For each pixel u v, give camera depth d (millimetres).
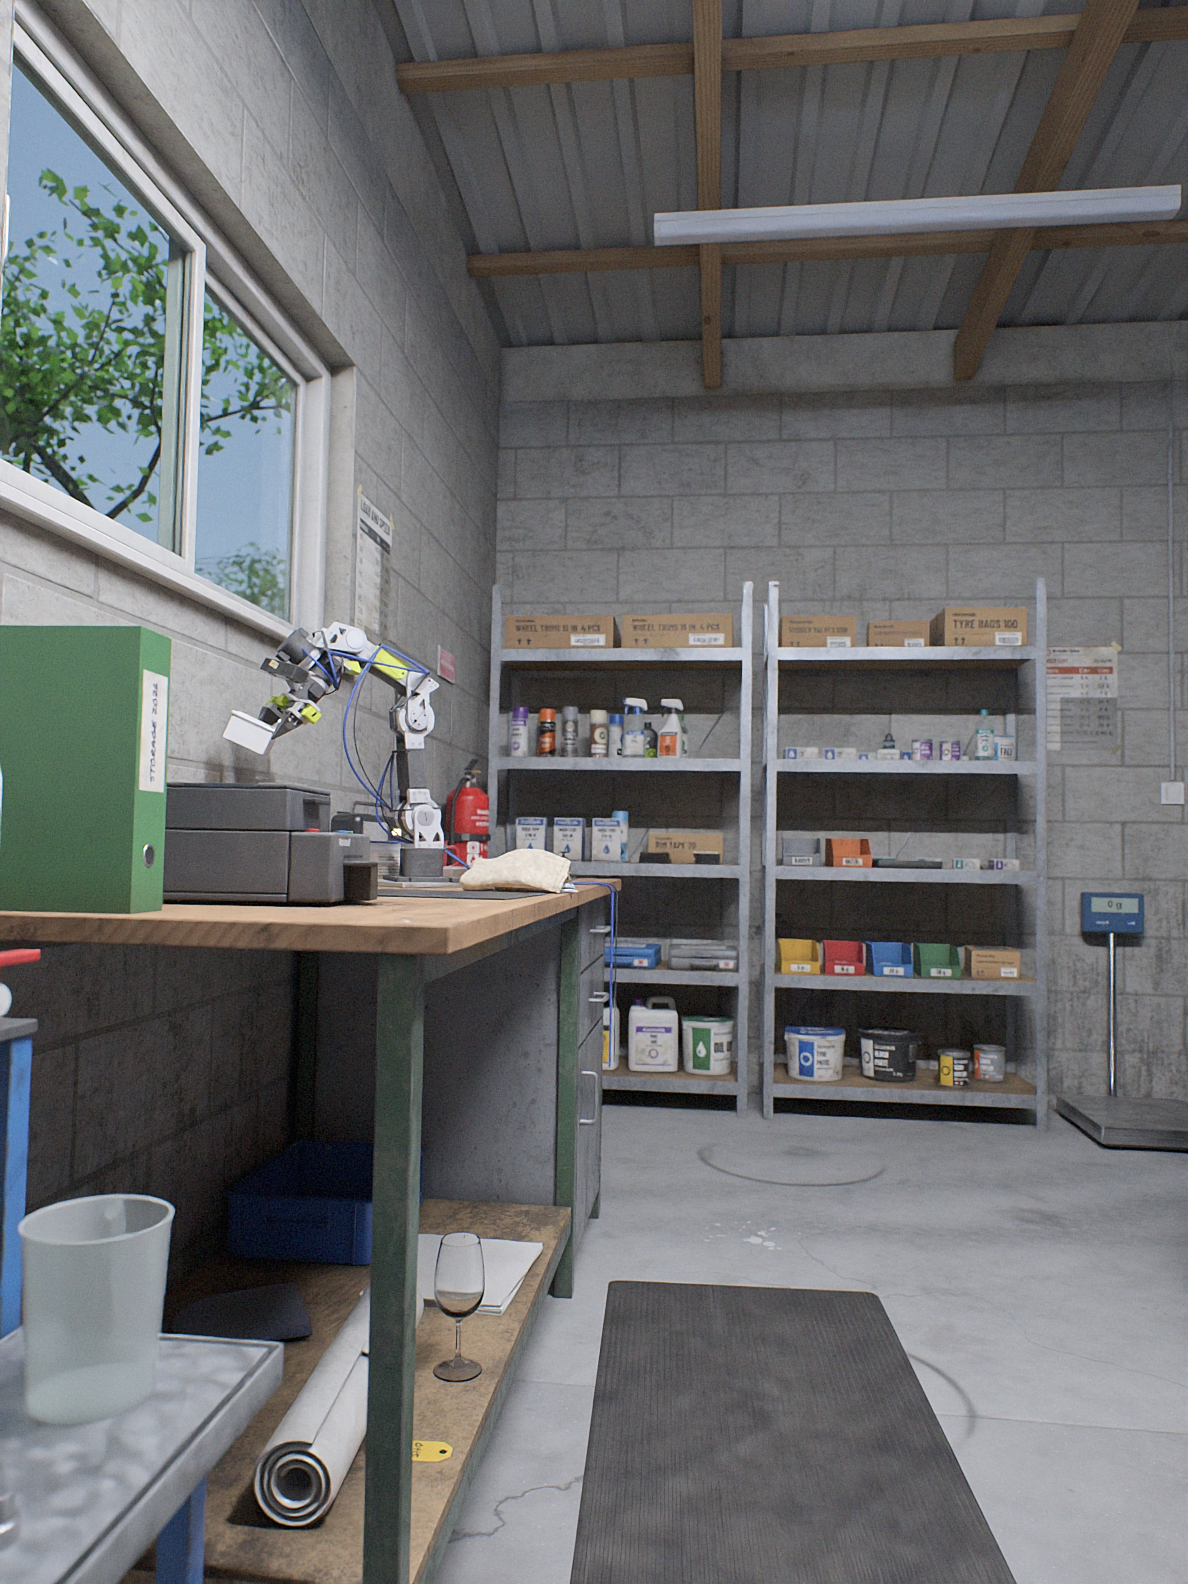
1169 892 4266
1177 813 4277
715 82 2962
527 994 2426
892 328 4531
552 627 4193
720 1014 4319
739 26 3053
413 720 2170
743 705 4084
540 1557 1504
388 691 3198
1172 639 4289
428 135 3516
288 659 2071
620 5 2984
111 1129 1765
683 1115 4036
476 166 3651
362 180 2911
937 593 4432
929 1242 2758
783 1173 3328
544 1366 2060
